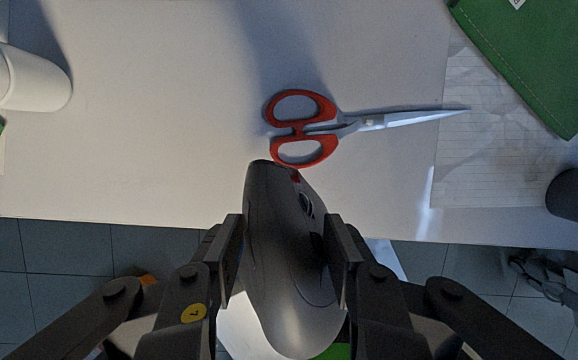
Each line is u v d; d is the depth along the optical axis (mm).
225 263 77
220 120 190
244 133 193
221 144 194
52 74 160
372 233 215
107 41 176
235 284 456
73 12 171
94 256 1108
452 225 216
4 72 132
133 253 1111
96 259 1111
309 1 174
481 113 195
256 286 88
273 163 123
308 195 132
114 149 192
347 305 74
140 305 60
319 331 91
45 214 201
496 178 207
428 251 1159
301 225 100
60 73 167
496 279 1204
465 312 53
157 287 66
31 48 175
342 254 75
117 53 177
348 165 201
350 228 98
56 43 175
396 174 204
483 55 186
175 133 191
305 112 191
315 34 179
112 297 56
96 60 178
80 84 181
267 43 179
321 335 92
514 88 187
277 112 190
